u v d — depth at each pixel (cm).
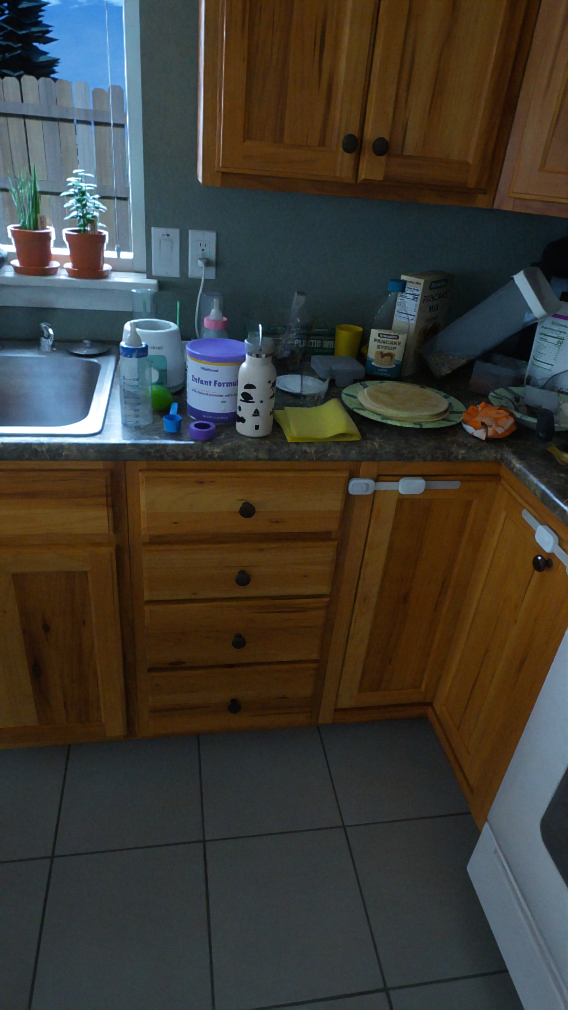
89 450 108.8
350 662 150.7
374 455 118.3
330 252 158.4
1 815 143.2
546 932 104.3
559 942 100.8
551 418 120.6
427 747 169.5
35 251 144.9
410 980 121.2
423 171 122.0
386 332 142.8
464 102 117.6
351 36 108.8
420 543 135.6
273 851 141.1
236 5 104.1
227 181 119.4
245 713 151.3
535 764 106.9
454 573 141.3
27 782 150.9
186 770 157.3
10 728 142.2
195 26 130.3
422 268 164.1
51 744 160.0
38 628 128.8
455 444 121.1
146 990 116.3
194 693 145.0
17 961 118.6
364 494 125.7
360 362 162.9
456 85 115.9
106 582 124.5
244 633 137.6
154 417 120.4
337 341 157.4
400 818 150.7
